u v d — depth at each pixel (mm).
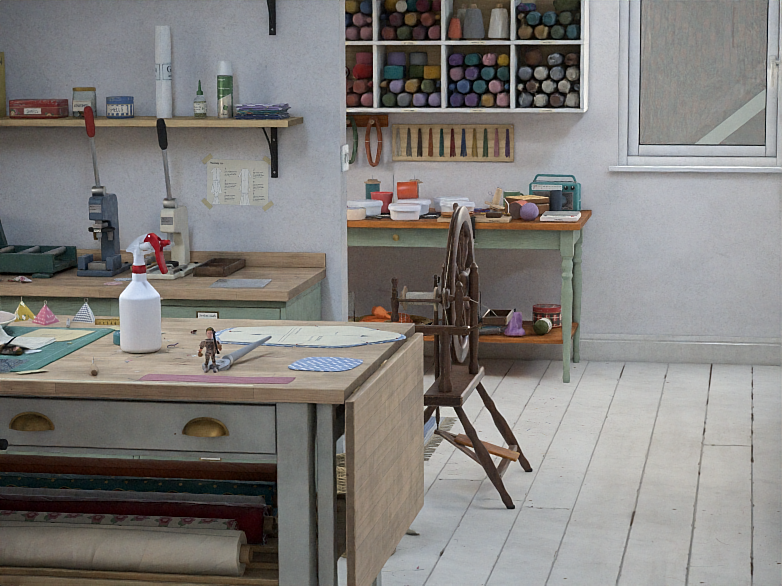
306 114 6551
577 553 6289
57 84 6689
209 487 4909
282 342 4733
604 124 9566
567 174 9631
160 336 4646
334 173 6563
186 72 6603
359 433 4231
